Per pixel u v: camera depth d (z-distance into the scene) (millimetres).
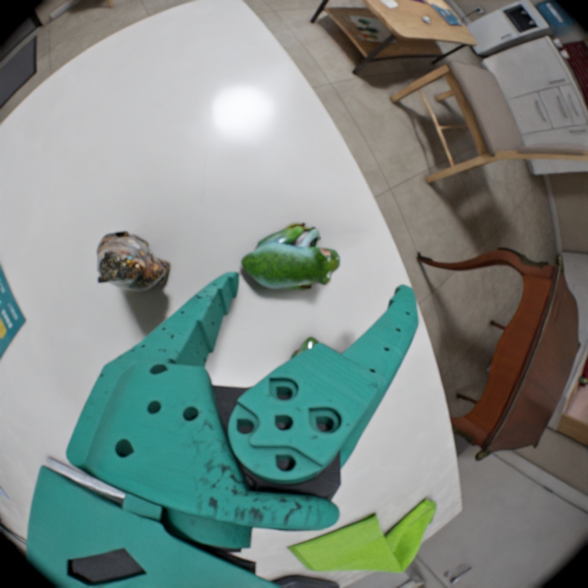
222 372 134
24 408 91
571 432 864
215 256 125
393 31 632
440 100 1179
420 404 187
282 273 121
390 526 226
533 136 1332
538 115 1147
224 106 113
